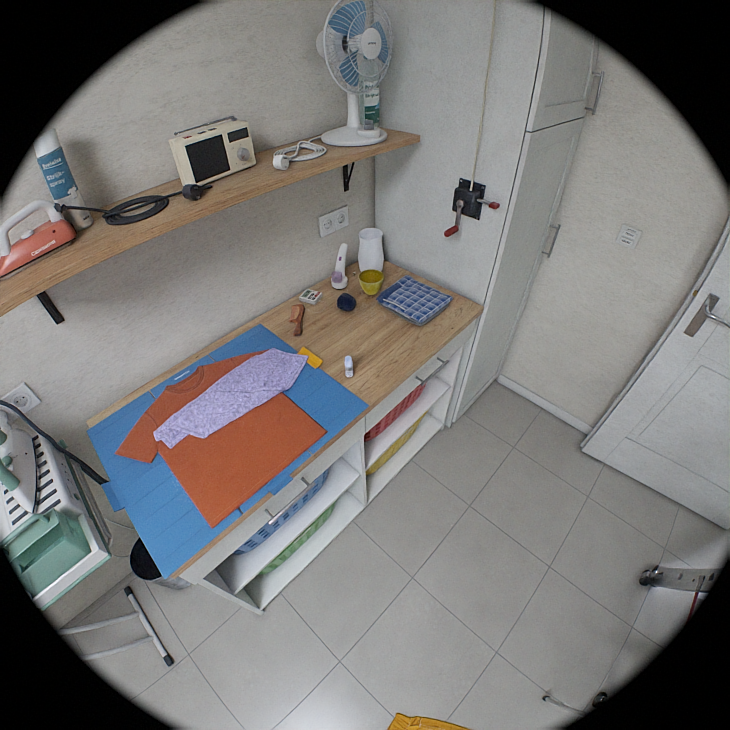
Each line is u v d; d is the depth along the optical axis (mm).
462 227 1251
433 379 1757
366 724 1137
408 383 1219
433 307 1267
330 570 1534
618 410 1596
